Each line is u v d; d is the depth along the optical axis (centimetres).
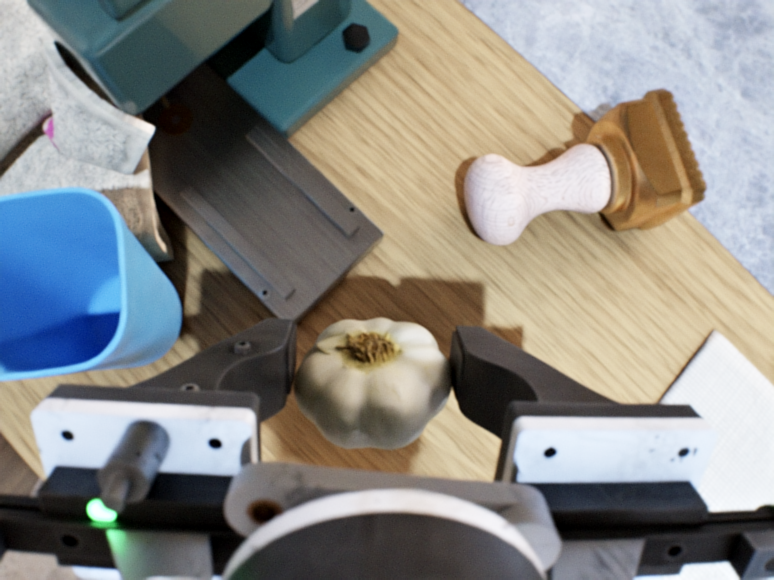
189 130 27.7
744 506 27.5
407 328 17.7
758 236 30.7
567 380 14.3
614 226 29.0
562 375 14.6
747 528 10.5
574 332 28.9
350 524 7.4
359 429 15.5
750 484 27.7
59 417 9.9
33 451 25.7
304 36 26.9
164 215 28.3
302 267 26.9
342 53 28.9
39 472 25.6
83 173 25.8
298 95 28.3
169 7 18.4
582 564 9.7
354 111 30.1
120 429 10.1
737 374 28.8
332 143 29.6
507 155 30.3
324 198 26.9
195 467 10.4
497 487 9.1
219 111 28.0
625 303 29.4
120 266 17.7
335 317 28.0
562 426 10.5
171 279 27.7
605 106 31.3
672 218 27.8
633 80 31.8
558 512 10.2
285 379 16.1
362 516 7.5
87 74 19.8
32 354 20.9
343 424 15.4
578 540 10.2
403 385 15.7
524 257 29.4
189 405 10.4
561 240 29.7
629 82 31.7
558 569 9.6
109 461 8.9
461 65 31.1
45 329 22.7
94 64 17.9
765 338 29.7
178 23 19.4
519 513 8.6
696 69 32.3
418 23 31.4
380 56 30.1
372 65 30.2
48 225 20.3
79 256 23.7
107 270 26.0
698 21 33.0
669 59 32.3
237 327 27.6
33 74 22.0
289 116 28.0
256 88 28.2
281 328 16.7
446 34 31.4
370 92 30.3
